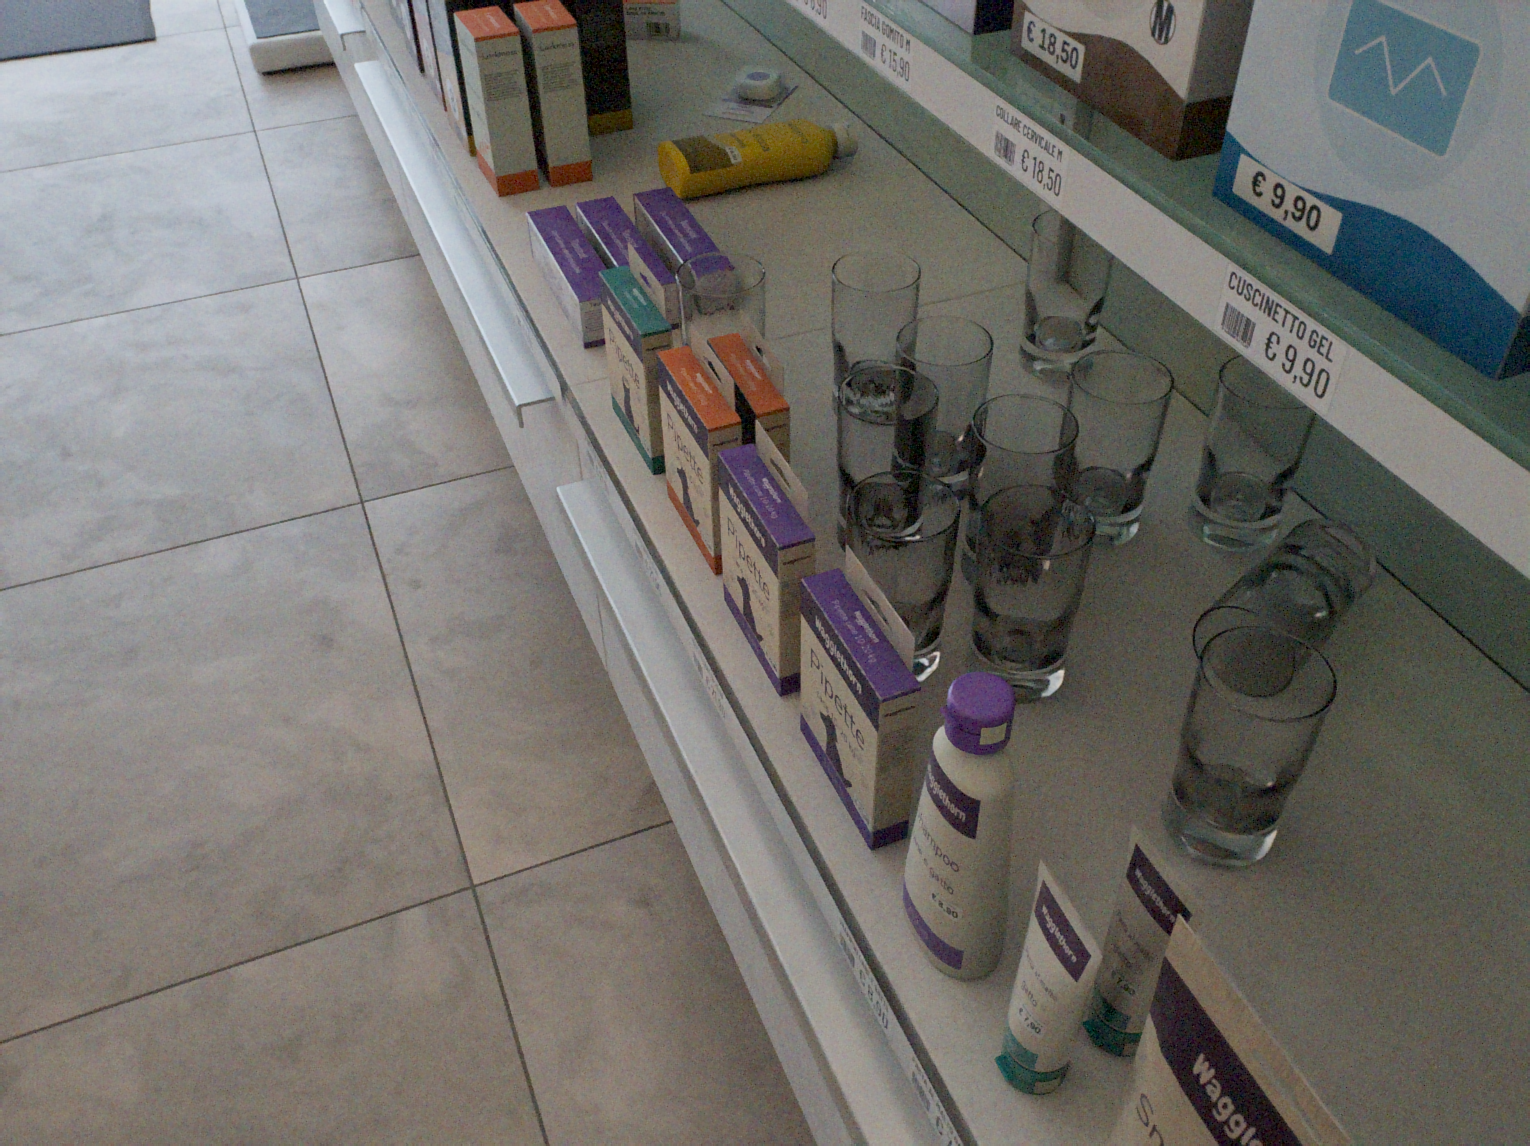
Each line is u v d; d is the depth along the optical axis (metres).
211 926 1.149
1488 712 0.756
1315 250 0.456
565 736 1.309
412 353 1.850
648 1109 1.020
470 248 1.292
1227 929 0.650
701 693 0.838
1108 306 1.065
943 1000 0.623
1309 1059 0.599
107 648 1.412
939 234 1.203
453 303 1.630
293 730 1.320
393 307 1.947
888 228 1.213
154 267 2.048
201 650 1.408
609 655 1.192
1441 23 0.386
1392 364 0.417
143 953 1.130
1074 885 0.671
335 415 1.738
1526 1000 0.620
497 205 1.259
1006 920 0.616
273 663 1.392
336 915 1.156
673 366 0.828
